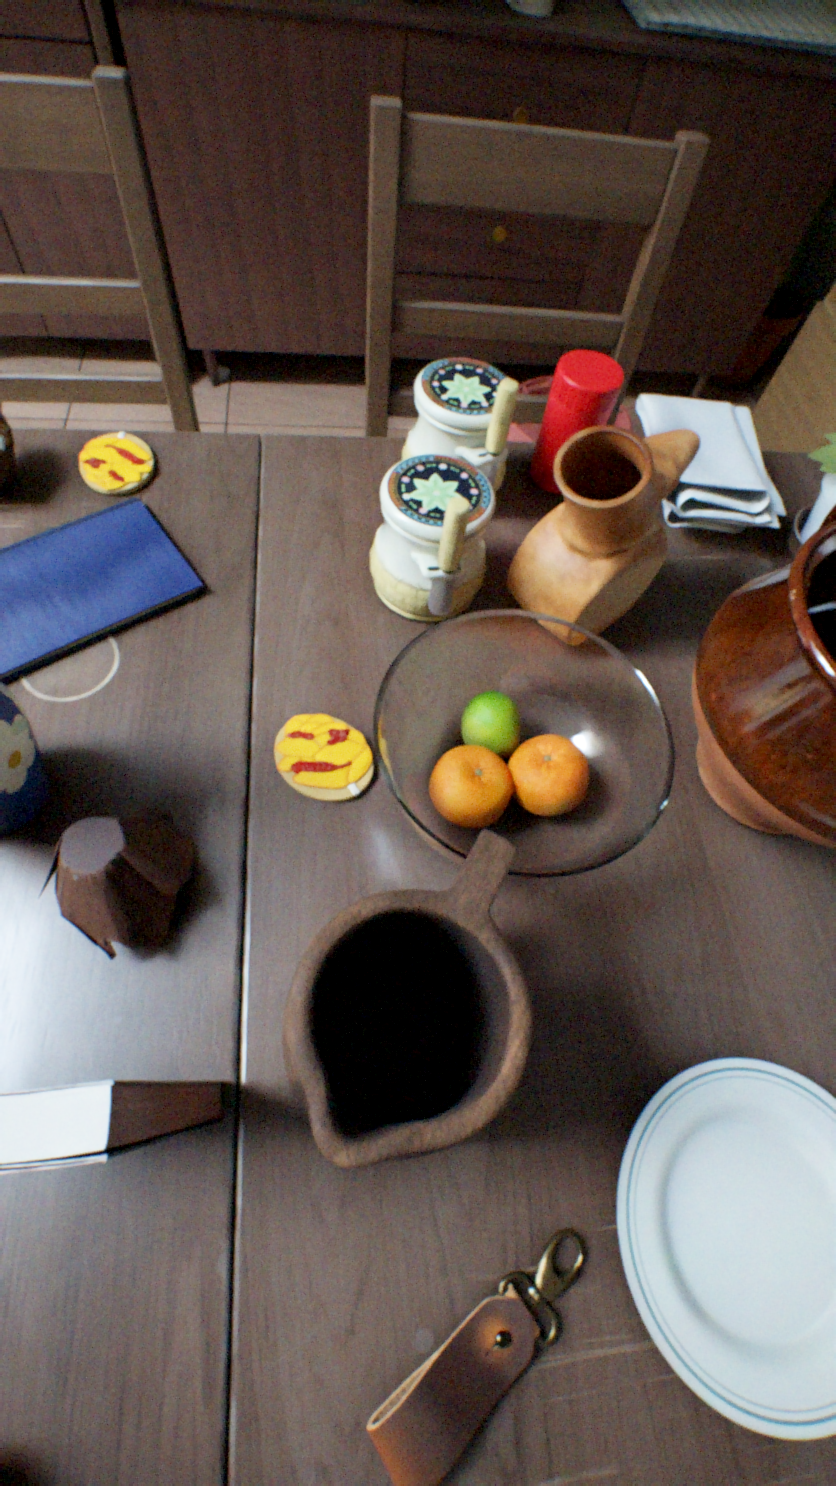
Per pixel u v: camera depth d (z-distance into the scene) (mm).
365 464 679
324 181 1421
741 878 505
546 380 1614
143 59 1220
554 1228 387
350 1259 370
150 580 565
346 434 1838
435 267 1598
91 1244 361
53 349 1882
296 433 1818
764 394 1841
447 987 426
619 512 448
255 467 660
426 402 569
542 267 1619
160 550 582
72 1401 330
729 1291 377
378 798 505
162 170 1376
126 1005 419
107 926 397
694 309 1745
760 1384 349
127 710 517
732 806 516
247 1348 347
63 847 390
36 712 508
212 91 1271
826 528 399
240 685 539
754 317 1778
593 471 506
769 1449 349
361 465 678
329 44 1226
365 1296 363
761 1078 421
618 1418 349
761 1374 351
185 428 982
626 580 534
